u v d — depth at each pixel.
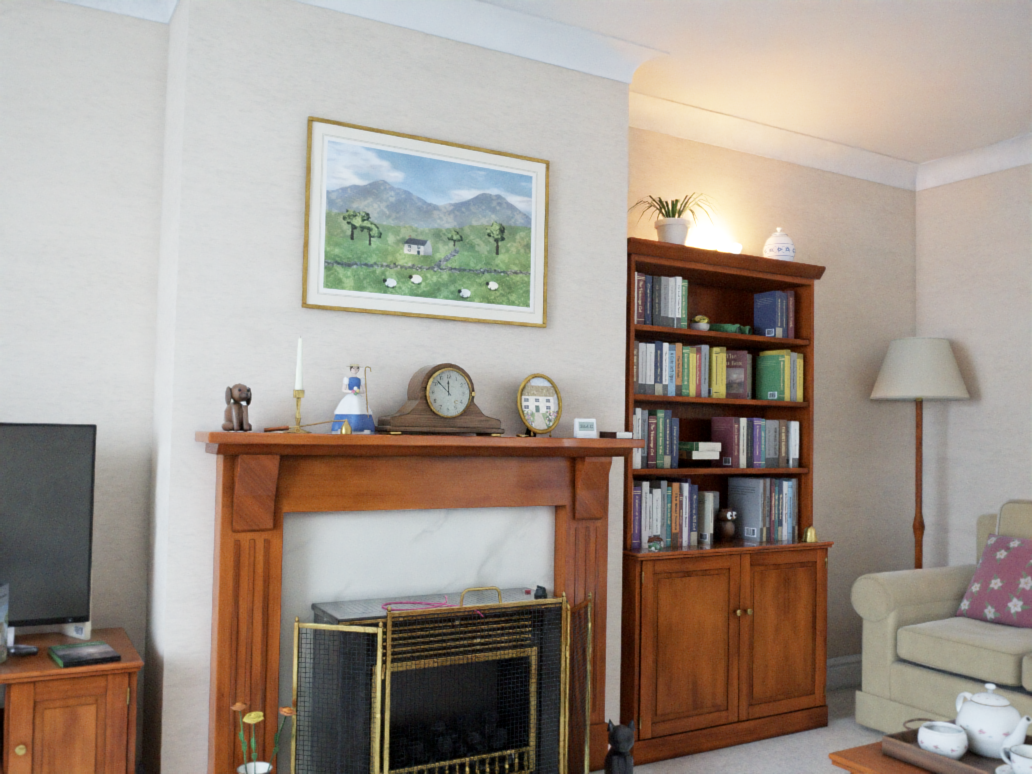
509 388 2.967
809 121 3.875
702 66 3.321
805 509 3.737
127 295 2.740
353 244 2.699
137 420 2.744
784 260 3.640
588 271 3.132
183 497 2.461
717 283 3.784
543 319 3.010
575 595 2.964
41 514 2.375
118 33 2.747
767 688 3.473
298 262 2.636
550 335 3.049
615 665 3.140
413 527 2.768
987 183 4.220
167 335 2.576
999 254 4.156
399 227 2.773
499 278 2.938
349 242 2.693
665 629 3.240
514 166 2.977
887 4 2.802
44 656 2.296
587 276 3.130
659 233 3.513
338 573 2.649
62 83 2.667
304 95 2.658
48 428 2.389
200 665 2.469
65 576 2.398
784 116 3.822
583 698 2.968
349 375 2.702
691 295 3.781
